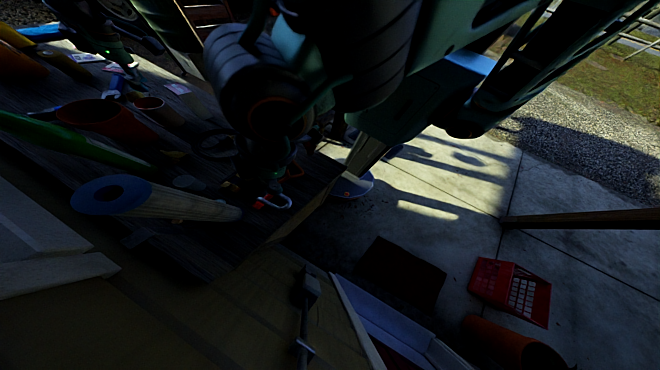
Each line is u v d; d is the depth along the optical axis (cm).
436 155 179.6
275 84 7.4
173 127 45.9
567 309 119.8
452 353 87.2
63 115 32.1
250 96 7.5
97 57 54.9
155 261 28.3
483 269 123.6
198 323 22.2
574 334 112.2
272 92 7.6
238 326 25.2
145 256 28.1
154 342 17.0
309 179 45.0
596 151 236.9
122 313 17.9
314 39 6.7
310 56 7.1
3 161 30.7
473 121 31.9
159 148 42.6
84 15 22.3
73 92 47.1
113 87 48.1
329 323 42.4
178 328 20.7
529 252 138.2
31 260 17.4
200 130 47.4
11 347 12.1
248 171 17.5
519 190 172.8
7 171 28.9
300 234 116.7
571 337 111.0
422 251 124.4
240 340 23.2
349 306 61.8
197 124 48.3
